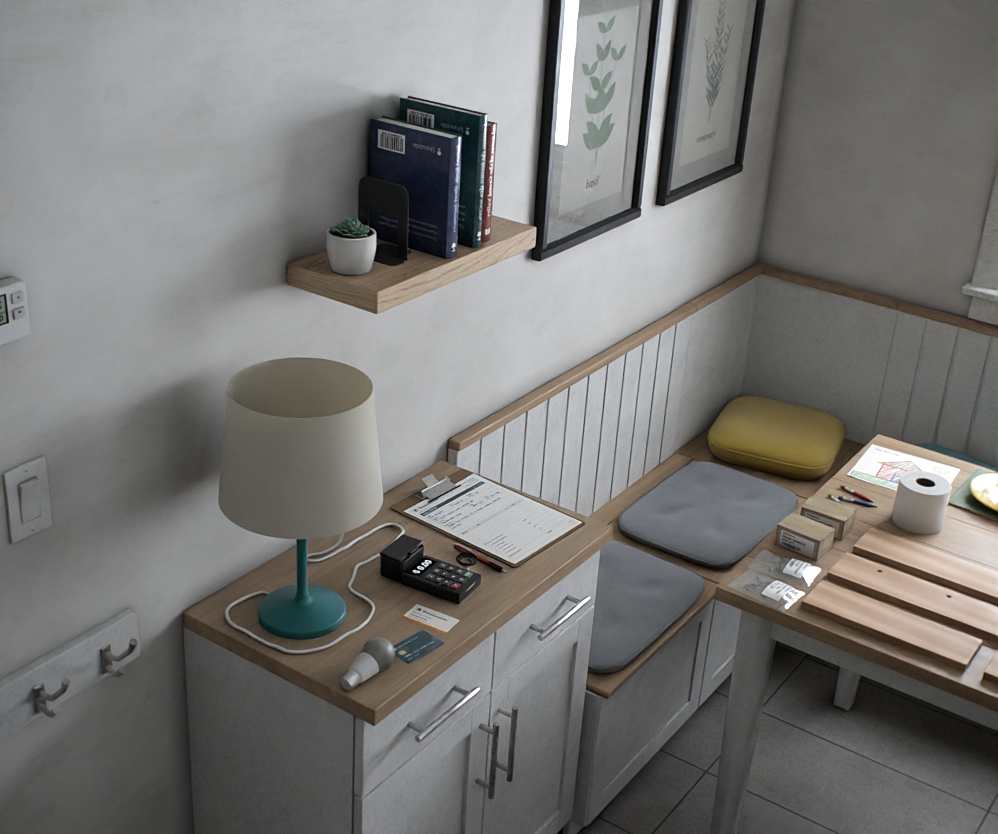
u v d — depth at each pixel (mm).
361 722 2169
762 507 3572
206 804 2508
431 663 2257
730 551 3371
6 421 1908
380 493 2236
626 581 3205
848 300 3911
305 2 2151
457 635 2332
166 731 2409
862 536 2911
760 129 3785
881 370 3926
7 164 1783
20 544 1997
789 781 3353
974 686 2481
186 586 2336
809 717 3585
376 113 2378
